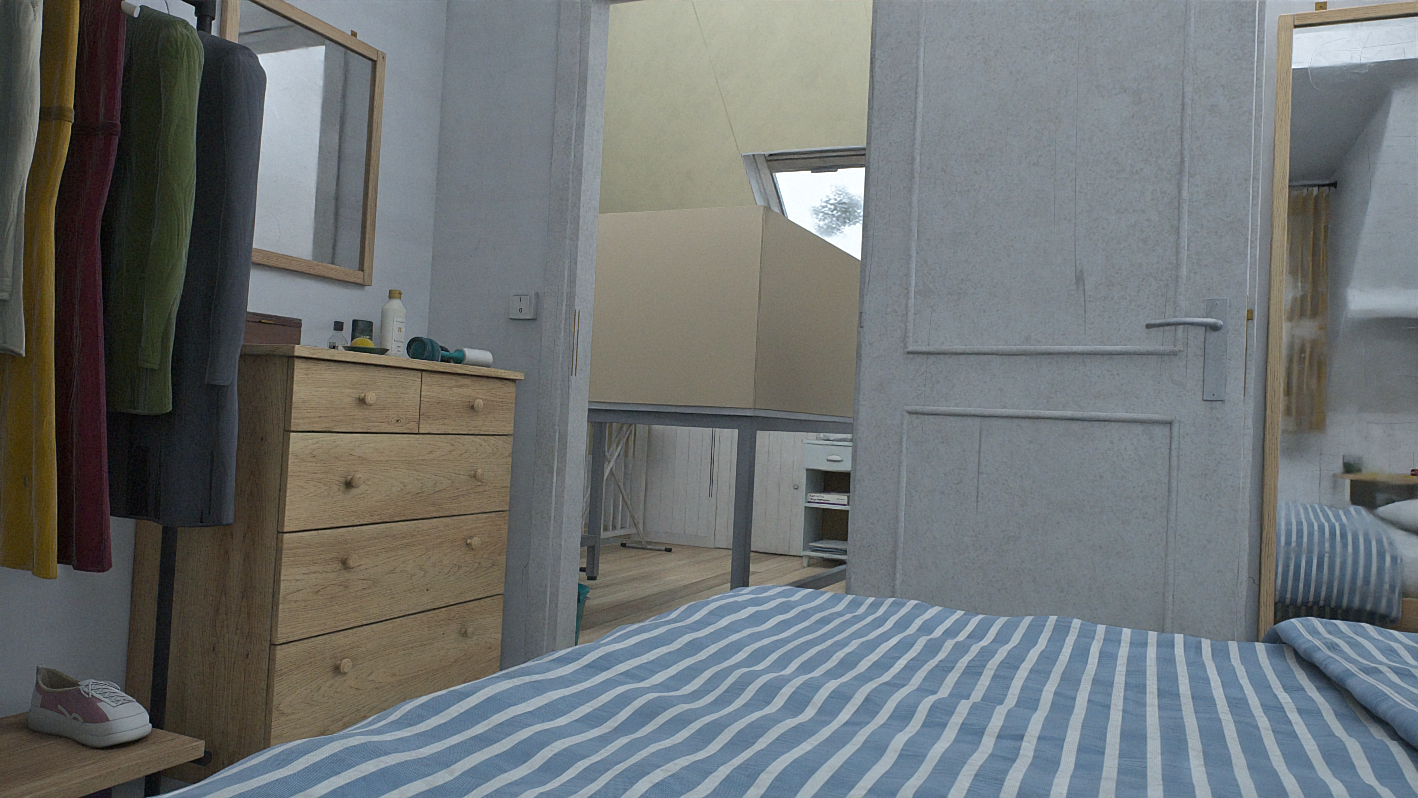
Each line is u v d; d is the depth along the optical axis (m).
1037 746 0.770
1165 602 1.977
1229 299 1.950
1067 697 0.916
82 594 2.058
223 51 1.794
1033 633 1.215
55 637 2.010
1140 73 2.065
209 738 2.037
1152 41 2.056
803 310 3.563
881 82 2.396
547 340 2.822
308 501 2.040
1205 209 1.982
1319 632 1.132
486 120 2.962
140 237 1.676
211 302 1.785
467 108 2.993
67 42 1.525
